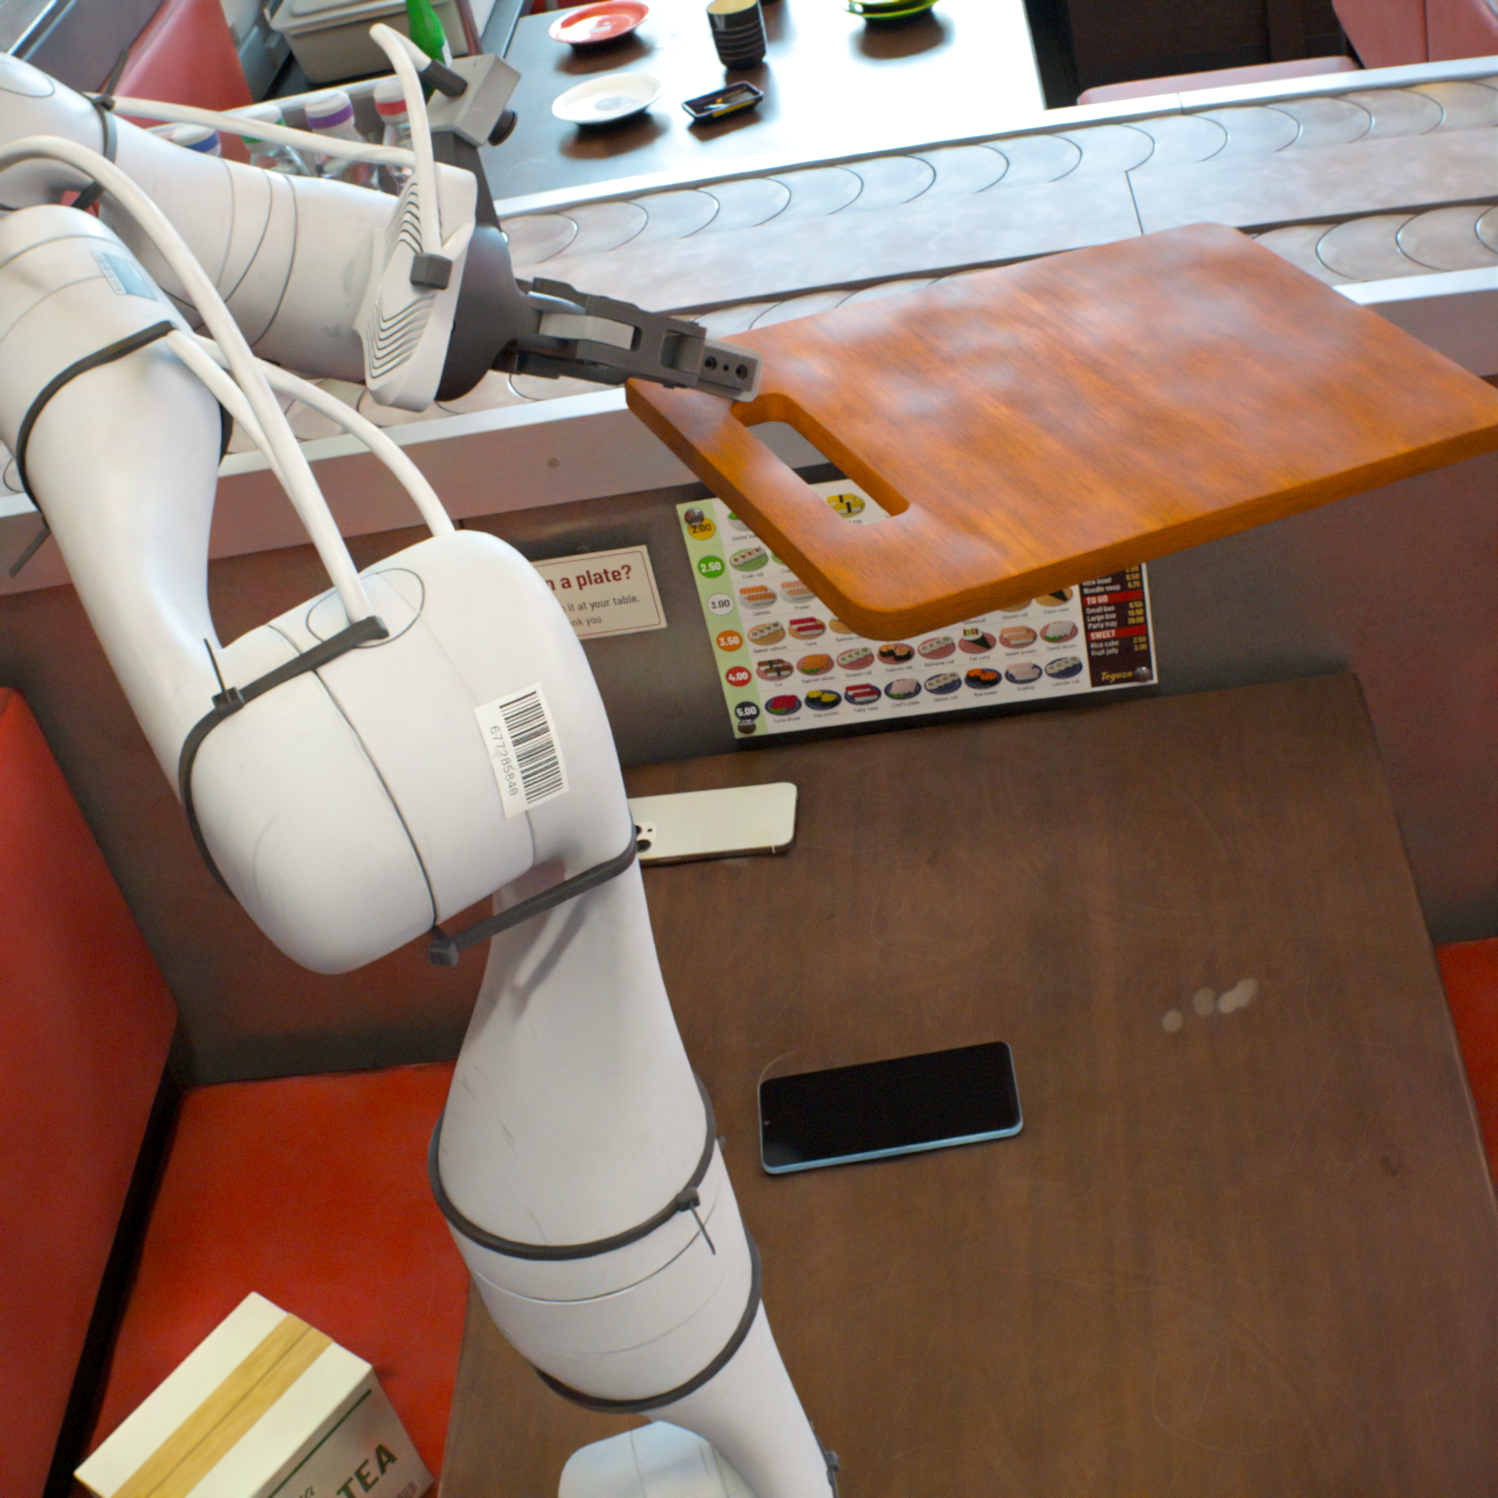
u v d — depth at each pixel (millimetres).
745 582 1623
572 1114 647
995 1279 1288
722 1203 706
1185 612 1642
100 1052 1726
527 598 560
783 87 2754
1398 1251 1240
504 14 3804
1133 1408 1198
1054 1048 1420
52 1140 1619
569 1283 673
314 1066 2001
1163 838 1551
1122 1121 1361
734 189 1796
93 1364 1747
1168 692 1691
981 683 1674
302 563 1644
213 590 1663
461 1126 677
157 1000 1856
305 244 790
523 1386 1294
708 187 1809
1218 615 1643
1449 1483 1114
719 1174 703
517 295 844
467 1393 1297
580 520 1611
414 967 1913
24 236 673
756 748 1742
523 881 631
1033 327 967
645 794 1705
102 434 620
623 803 590
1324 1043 1375
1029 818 1596
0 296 661
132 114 789
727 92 2741
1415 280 1468
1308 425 891
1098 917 1504
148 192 746
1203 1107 1356
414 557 572
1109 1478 1166
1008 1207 1327
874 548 823
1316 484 857
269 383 657
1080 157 1727
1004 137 1780
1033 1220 1316
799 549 825
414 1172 1829
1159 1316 1242
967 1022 1454
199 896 1870
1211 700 1657
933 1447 1205
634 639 1679
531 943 637
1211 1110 1353
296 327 802
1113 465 868
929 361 943
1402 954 1418
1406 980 1400
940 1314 1276
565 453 1561
